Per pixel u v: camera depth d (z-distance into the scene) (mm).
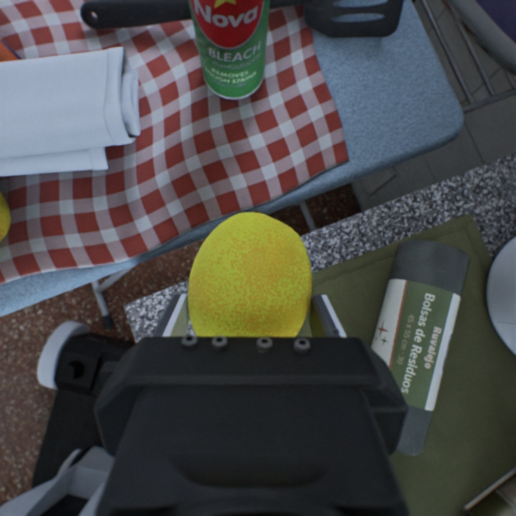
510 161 311
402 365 240
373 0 374
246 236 185
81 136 245
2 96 261
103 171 346
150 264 1192
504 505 265
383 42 369
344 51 367
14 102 256
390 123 359
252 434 103
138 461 95
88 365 947
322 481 89
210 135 352
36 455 1117
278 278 178
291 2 336
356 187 1199
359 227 301
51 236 338
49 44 360
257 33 279
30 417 1130
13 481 1107
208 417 108
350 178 355
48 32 361
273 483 86
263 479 88
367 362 128
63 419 970
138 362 126
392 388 126
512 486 272
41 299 340
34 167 274
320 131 355
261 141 353
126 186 345
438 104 362
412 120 360
